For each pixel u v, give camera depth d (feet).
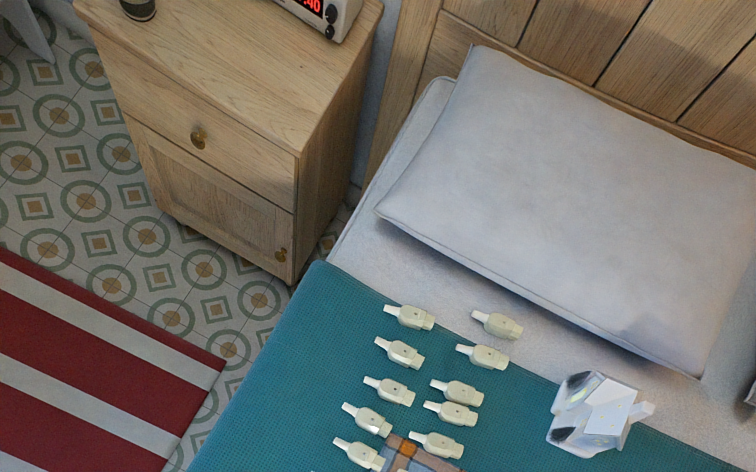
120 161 5.333
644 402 2.595
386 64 4.128
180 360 4.883
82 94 5.452
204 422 4.782
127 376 4.798
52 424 4.625
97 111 5.429
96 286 4.994
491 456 2.925
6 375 4.690
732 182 2.997
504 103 2.977
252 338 5.040
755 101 3.240
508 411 2.999
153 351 4.876
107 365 4.803
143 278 5.067
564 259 2.847
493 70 3.097
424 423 2.932
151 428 4.695
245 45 3.460
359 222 3.251
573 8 3.215
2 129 5.262
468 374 3.032
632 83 3.382
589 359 3.156
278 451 2.795
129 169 5.325
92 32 3.491
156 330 4.930
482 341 3.115
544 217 2.844
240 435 2.771
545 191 2.868
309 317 2.984
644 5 3.086
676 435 3.085
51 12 5.538
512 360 3.105
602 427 2.711
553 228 2.845
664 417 3.106
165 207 4.842
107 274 5.035
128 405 4.733
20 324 4.812
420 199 2.926
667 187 2.924
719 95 3.274
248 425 2.790
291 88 3.430
